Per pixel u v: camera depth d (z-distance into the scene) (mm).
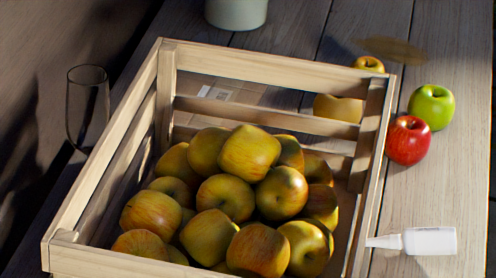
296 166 1263
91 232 1181
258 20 1722
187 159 1311
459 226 1336
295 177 1219
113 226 1289
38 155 1398
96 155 1124
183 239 1163
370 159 1289
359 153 1325
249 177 1213
